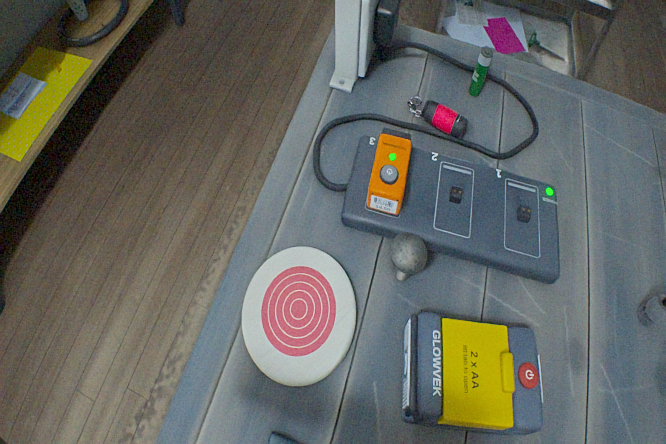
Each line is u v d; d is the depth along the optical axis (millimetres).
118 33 1544
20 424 1049
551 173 379
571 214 357
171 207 1407
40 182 1468
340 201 365
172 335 1192
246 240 347
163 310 1229
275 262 326
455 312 316
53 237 1351
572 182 374
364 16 370
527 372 256
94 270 1292
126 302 1240
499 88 433
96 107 1651
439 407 244
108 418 1074
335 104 422
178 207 1406
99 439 1046
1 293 1247
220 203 1413
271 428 277
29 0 1522
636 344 298
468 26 1634
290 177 379
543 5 1980
